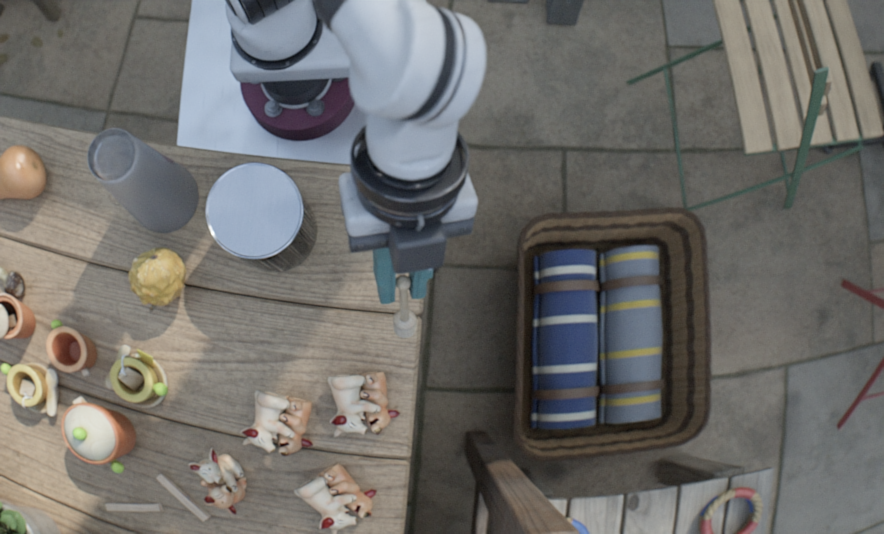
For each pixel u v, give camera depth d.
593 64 1.680
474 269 1.409
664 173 1.509
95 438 0.476
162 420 0.563
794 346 1.228
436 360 1.292
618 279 1.250
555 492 1.098
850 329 1.224
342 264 0.668
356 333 0.626
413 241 0.371
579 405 1.101
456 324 1.337
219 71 0.990
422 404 1.239
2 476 0.491
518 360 1.079
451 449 1.173
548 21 1.732
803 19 0.850
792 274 1.333
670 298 1.274
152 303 0.600
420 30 0.305
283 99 0.888
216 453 0.544
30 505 0.470
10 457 0.504
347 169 0.728
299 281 0.658
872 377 1.018
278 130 0.899
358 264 0.668
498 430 1.194
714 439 1.128
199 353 0.609
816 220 1.403
